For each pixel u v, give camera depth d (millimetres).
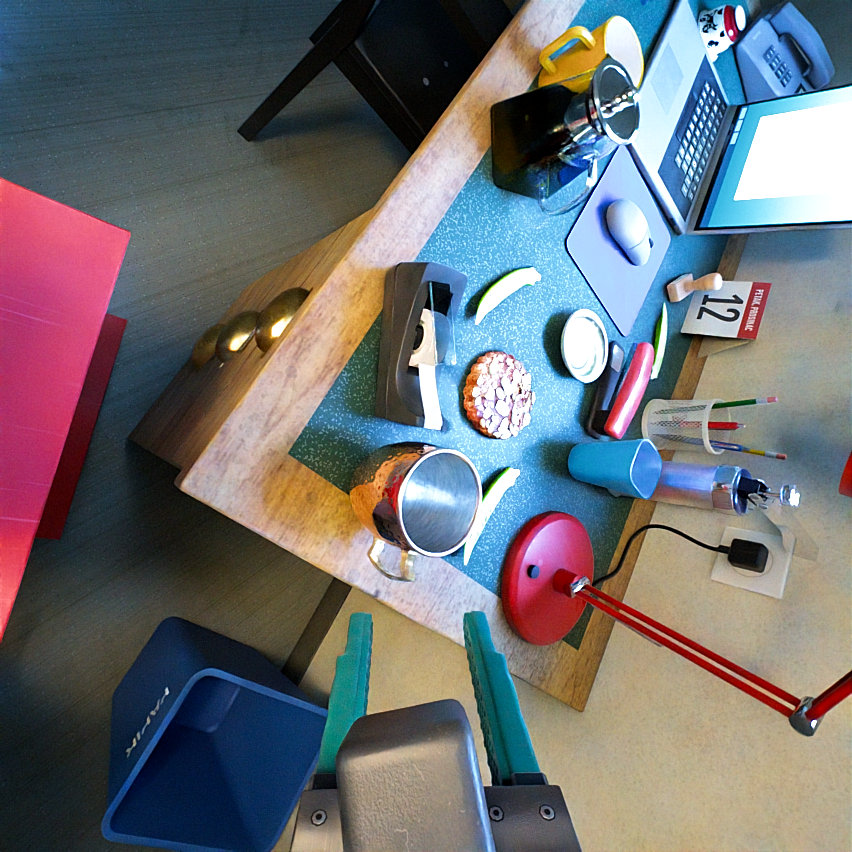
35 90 914
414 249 507
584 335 664
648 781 601
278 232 1192
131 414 1012
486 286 567
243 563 1151
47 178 926
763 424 764
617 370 711
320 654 1154
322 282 458
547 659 641
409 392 456
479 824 76
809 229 714
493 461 577
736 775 551
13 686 905
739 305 817
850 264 825
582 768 656
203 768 967
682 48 802
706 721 597
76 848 966
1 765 898
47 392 340
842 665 546
